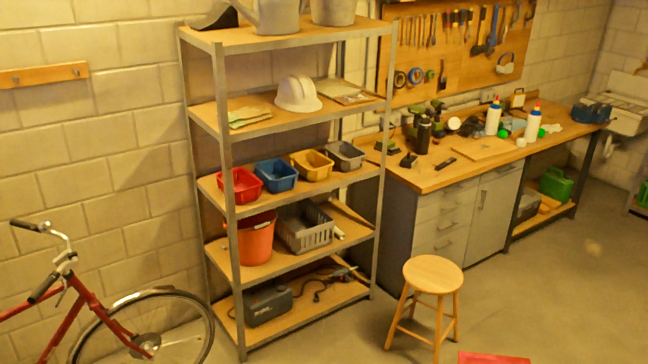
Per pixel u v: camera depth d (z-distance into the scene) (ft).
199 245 9.295
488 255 11.776
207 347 8.481
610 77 14.725
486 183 10.404
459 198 10.045
